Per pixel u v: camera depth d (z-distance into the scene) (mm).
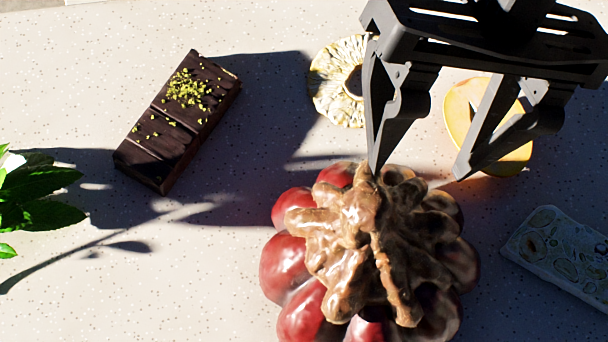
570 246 833
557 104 687
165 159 867
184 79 892
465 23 637
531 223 841
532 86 688
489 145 712
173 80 891
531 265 832
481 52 626
